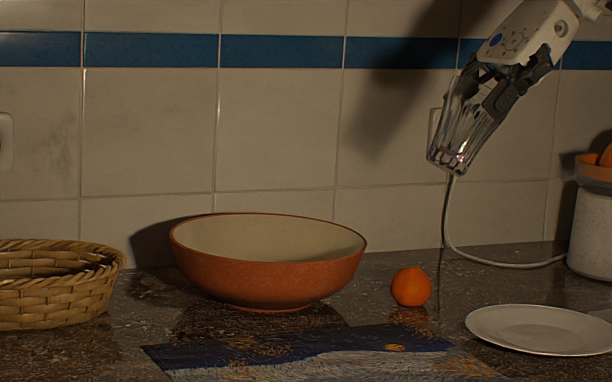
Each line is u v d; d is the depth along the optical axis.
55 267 1.670
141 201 1.804
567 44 1.477
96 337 1.509
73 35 1.709
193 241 1.753
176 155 1.812
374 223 1.982
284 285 1.583
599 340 1.575
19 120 1.702
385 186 1.978
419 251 2.003
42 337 1.498
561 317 1.655
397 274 1.708
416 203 2.008
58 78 1.713
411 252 1.994
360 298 1.732
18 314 1.505
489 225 2.080
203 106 1.813
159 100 1.782
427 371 1.461
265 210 1.894
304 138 1.895
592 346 1.553
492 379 1.448
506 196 2.082
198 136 1.820
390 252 1.986
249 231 1.814
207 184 1.843
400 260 1.942
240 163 1.859
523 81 1.440
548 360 1.527
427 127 1.985
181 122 1.804
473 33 1.984
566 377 1.472
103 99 1.746
